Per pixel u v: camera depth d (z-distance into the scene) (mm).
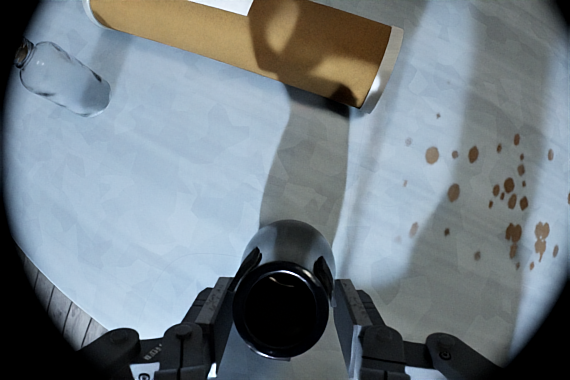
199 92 221
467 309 181
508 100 218
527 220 195
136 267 189
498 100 218
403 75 223
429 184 203
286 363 174
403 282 187
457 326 178
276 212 198
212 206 200
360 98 176
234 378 172
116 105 219
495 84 222
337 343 178
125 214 198
